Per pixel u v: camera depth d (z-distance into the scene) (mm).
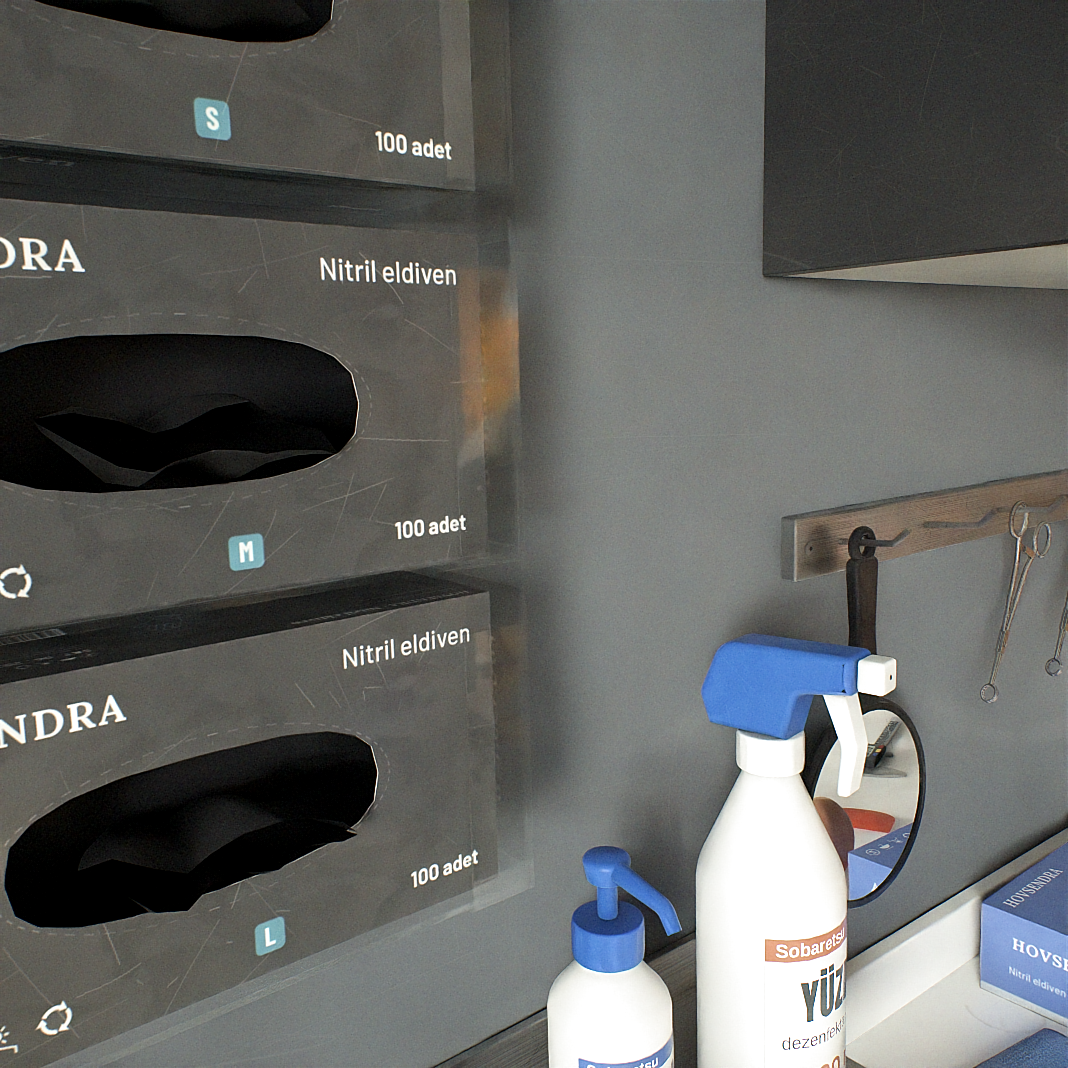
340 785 426
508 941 542
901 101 530
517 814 537
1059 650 825
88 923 369
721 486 609
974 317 763
